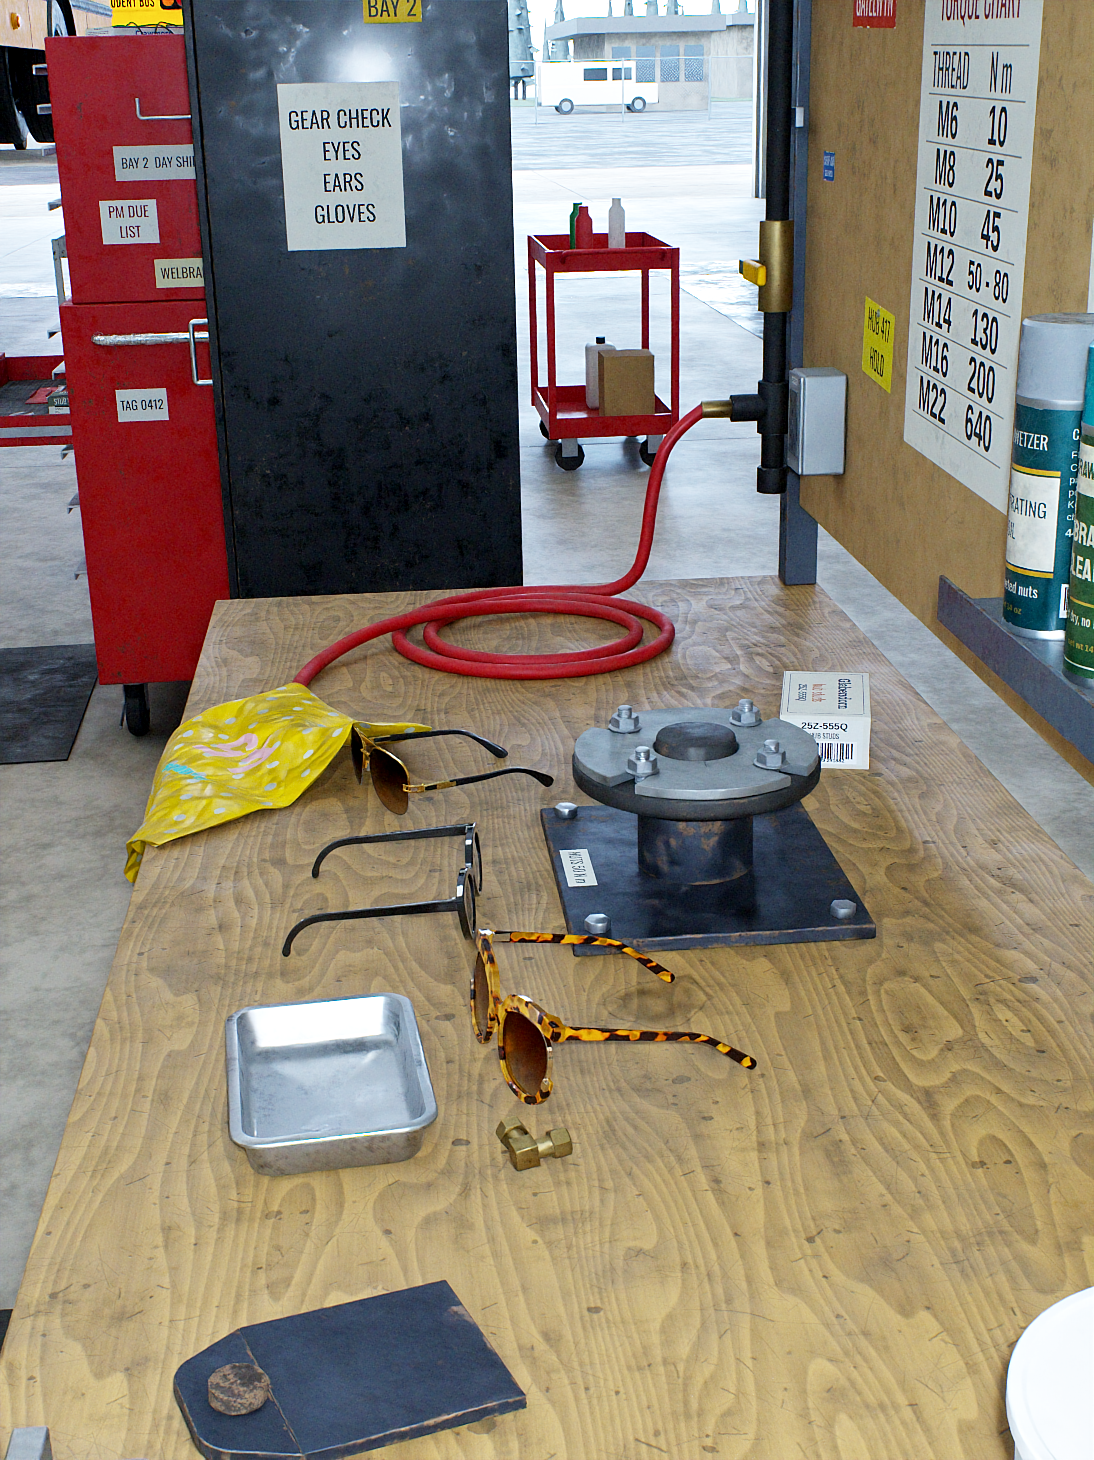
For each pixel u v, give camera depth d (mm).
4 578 5864
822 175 2016
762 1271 961
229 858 1493
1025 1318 920
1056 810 3822
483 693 1881
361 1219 1013
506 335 3361
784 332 2105
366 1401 854
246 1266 975
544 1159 1065
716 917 1339
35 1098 2824
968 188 1526
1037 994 1241
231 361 3333
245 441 3384
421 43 3182
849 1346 903
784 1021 1214
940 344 1623
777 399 2120
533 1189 1037
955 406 1590
